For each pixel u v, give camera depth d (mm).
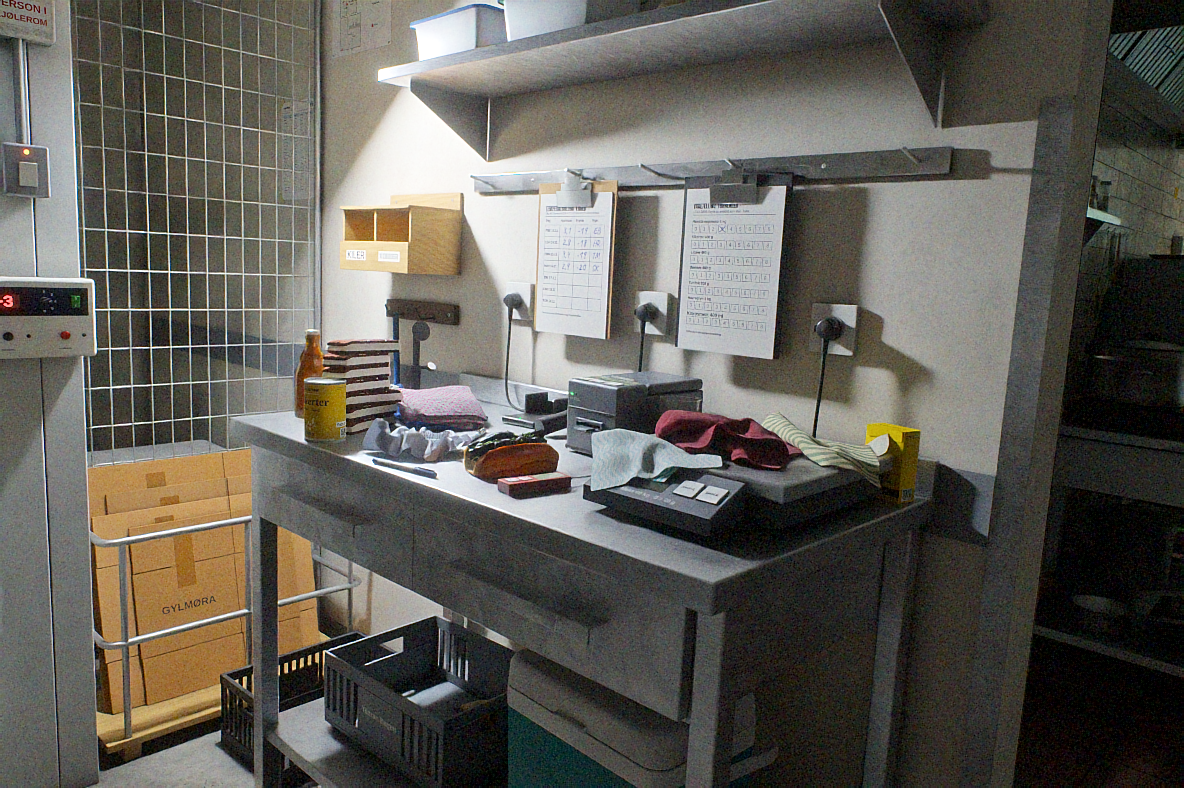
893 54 1368
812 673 1551
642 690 1063
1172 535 3019
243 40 2859
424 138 2222
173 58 3252
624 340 1802
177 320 3408
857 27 1323
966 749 1367
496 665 1924
